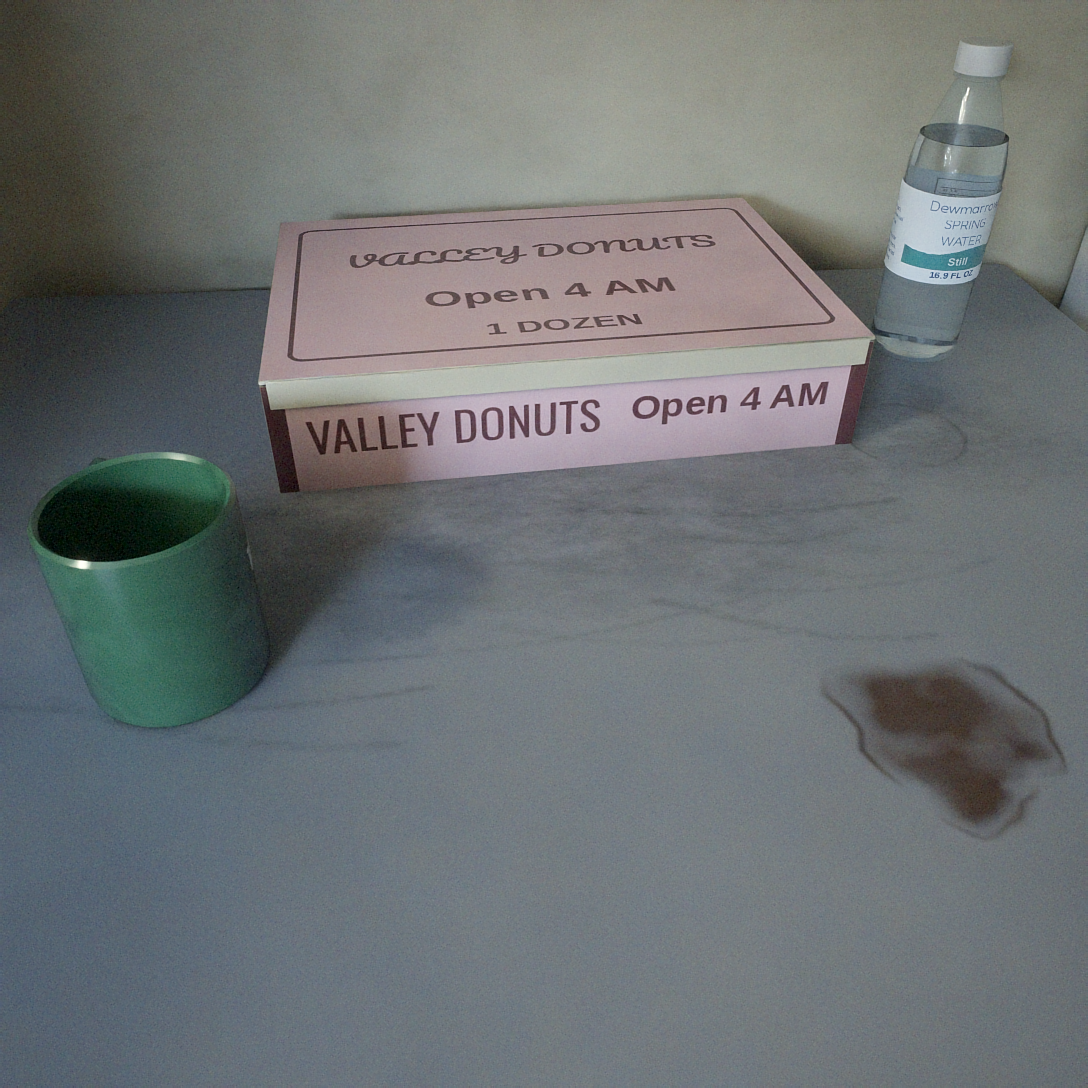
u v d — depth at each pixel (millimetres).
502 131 781
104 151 764
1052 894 379
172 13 711
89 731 443
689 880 384
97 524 452
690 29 748
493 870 387
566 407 586
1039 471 611
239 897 378
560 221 742
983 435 644
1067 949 361
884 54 772
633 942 363
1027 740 439
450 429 583
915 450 630
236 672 447
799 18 751
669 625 499
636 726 446
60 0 700
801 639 491
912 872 387
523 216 751
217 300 810
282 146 773
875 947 362
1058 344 748
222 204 796
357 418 568
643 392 588
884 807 411
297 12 718
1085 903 376
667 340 585
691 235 720
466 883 383
